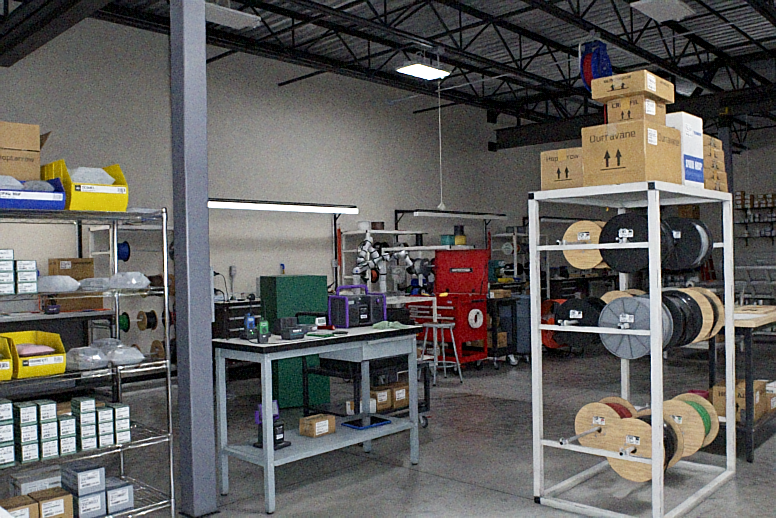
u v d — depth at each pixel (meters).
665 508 3.594
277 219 9.184
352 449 4.907
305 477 4.287
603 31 7.055
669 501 3.694
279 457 3.746
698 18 8.375
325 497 3.913
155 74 7.942
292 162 9.377
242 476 4.328
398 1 7.686
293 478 4.271
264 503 3.832
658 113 3.540
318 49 9.332
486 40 9.098
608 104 3.565
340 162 10.010
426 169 11.383
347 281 10.079
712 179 3.931
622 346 3.452
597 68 6.913
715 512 3.509
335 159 9.941
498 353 8.214
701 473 4.147
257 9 7.775
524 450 4.774
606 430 3.871
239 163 8.763
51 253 7.080
